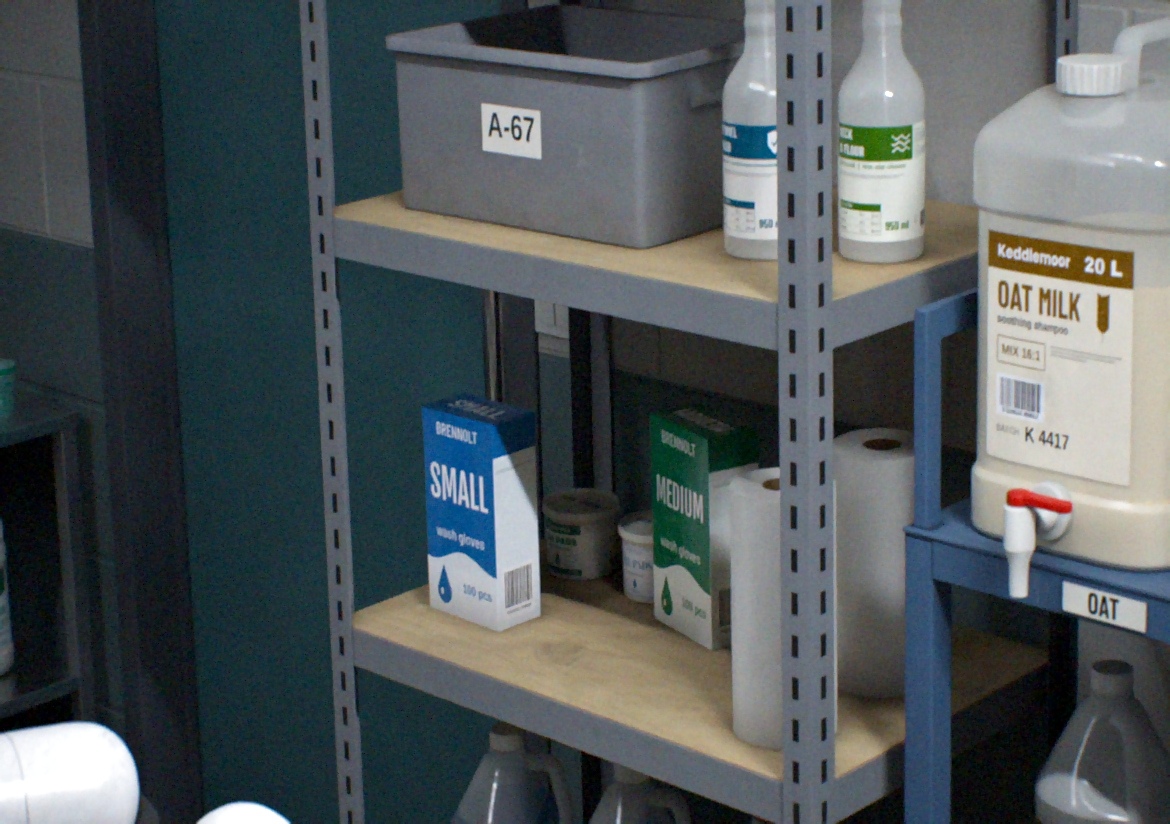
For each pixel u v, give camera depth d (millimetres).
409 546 3812
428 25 3586
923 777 2575
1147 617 2352
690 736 2693
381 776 3956
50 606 4353
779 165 2440
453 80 2846
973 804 3008
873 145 2577
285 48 3815
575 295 2669
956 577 2500
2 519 4418
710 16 3084
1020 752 2946
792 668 2540
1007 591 2459
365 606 3911
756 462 2899
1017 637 2920
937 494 2530
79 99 4036
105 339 4092
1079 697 2811
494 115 2811
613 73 2664
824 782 2565
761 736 2656
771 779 2591
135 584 4159
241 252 3976
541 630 2995
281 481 4005
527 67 2763
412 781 3904
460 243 2780
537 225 2797
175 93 4024
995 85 2810
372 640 3007
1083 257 2360
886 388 2992
